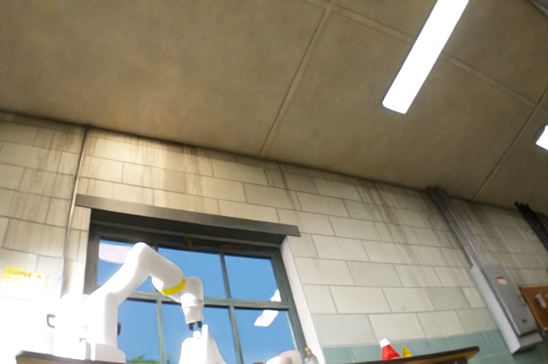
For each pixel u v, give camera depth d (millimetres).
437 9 2600
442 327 2533
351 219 3058
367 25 2646
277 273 2549
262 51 2630
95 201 2226
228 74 2687
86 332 1254
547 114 3564
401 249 3015
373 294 2542
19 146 2273
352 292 2488
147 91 2632
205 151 2992
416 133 3365
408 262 2928
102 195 2287
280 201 2893
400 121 3246
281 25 2537
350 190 3350
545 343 2795
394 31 2703
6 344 1409
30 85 2377
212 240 2546
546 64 3151
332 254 2684
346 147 3305
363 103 3061
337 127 3158
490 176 3959
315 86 2884
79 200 2180
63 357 813
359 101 3042
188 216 2439
